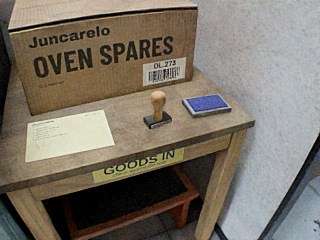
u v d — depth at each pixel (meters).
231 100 0.540
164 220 0.871
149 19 0.469
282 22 0.417
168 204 0.686
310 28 0.367
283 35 0.424
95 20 0.429
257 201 0.599
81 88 0.493
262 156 0.553
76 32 0.427
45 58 0.429
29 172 0.367
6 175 0.359
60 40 0.422
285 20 0.410
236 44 0.554
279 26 0.426
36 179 0.364
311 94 0.397
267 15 0.446
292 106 0.443
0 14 0.637
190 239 0.812
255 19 0.478
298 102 0.428
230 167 0.574
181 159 0.490
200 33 0.682
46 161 0.387
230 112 0.504
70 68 0.460
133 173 0.461
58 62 0.443
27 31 0.389
